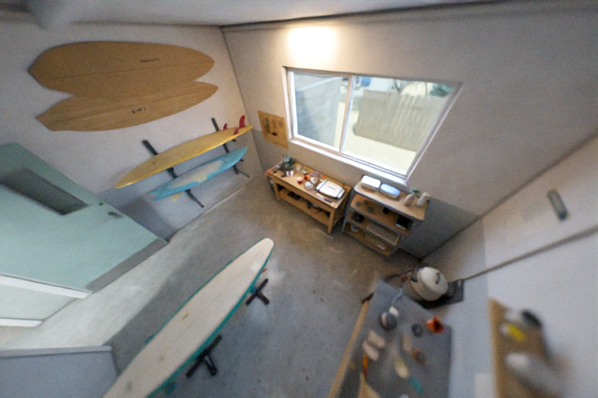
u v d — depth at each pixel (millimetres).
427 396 1060
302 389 1629
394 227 2042
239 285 1598
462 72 1161
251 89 2671
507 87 1078
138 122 2005
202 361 1778
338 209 3057
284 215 3232
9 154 1367
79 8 461
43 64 1391
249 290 1584
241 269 1704
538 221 1057
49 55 1395
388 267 2473
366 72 1525
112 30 1600
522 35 939
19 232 1570
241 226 3060
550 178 1128
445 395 1061
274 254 2652
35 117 1468
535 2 850
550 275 854
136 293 2275
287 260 2577
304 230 2973
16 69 1320
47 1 481
